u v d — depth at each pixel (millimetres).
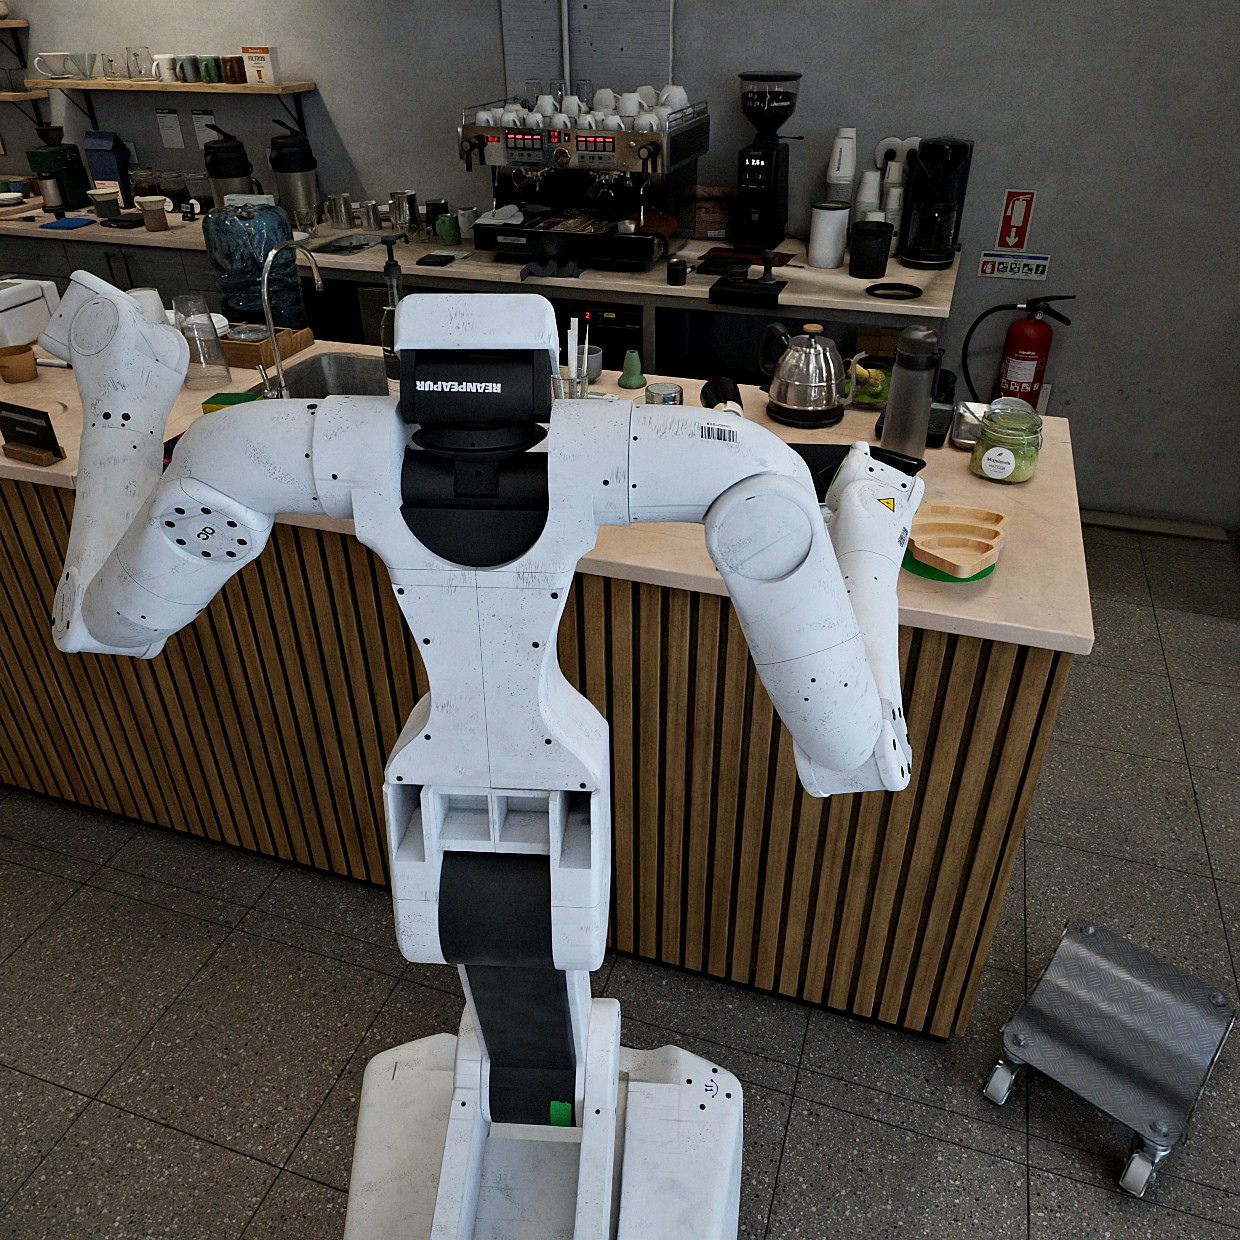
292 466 775
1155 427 3498
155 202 3746
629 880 1832
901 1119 1736
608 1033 1238
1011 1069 1716
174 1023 1905
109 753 2161
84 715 2119
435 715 864
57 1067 1829
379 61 3701
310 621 1747
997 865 1567
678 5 3293
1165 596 3211
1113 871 2218
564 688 929
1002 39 3060
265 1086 1795
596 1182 1153
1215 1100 1762
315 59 3775
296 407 788
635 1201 1258
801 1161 1675
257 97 3927
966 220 3350
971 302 3479
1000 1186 1638
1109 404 3507
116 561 874
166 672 1951
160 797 2189
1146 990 1820
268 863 2253
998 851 1524
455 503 799
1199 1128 1719
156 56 3806
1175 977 1838
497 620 820
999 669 1361
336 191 4027
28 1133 1724
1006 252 3360
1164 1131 1588
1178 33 2917
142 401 1040
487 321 767
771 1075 1807
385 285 3374
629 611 1512
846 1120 1735
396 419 781
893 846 1586
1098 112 3078
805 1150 1691
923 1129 1720
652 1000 1942
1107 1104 1630
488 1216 1225
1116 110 3061
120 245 3800
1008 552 1446
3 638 2066
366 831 2011
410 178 3899
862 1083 1793
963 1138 1707
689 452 756
